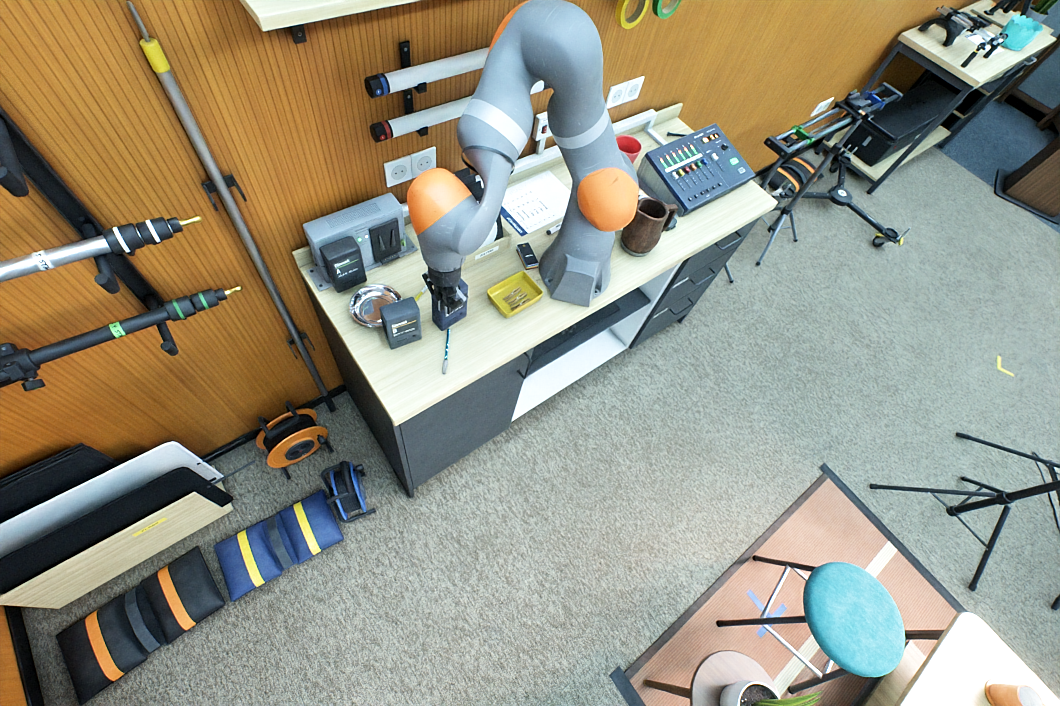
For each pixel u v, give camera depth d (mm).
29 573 1499
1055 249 3528
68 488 1521
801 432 2471
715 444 2371
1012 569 2259
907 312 3002
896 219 3450
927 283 3159
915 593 2136
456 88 1366
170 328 1395
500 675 1783
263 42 996
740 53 2122
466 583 1919
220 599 1755
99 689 1589
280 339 1717
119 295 1224
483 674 1777
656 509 2171
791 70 2546
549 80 967
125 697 1611
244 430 2009
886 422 2573
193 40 923
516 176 1776
